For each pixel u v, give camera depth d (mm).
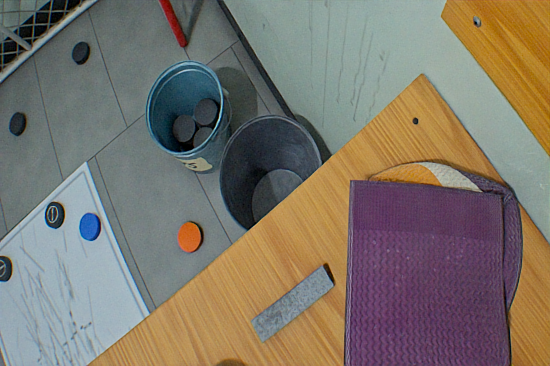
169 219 1043
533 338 288
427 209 289
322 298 297
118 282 939
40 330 829
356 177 343
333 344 282
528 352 283
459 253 275
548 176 296
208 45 1296
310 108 900
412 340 237
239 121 1193
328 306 294
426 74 398
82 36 1267
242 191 991
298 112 1039
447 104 390
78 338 847
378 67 489
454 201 292
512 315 297
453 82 362
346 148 354
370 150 355
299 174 1123
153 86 957
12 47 1167
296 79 885
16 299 849
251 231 315
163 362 259
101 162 1085
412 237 280
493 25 251
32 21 1187
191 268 993
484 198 294
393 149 357
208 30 1321
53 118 1122
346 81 612
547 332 290
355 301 262
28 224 956
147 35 1293
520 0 220
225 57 1282
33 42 1236
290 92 1006
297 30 705
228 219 1064
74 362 815
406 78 440
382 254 276
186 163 991
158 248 1003
